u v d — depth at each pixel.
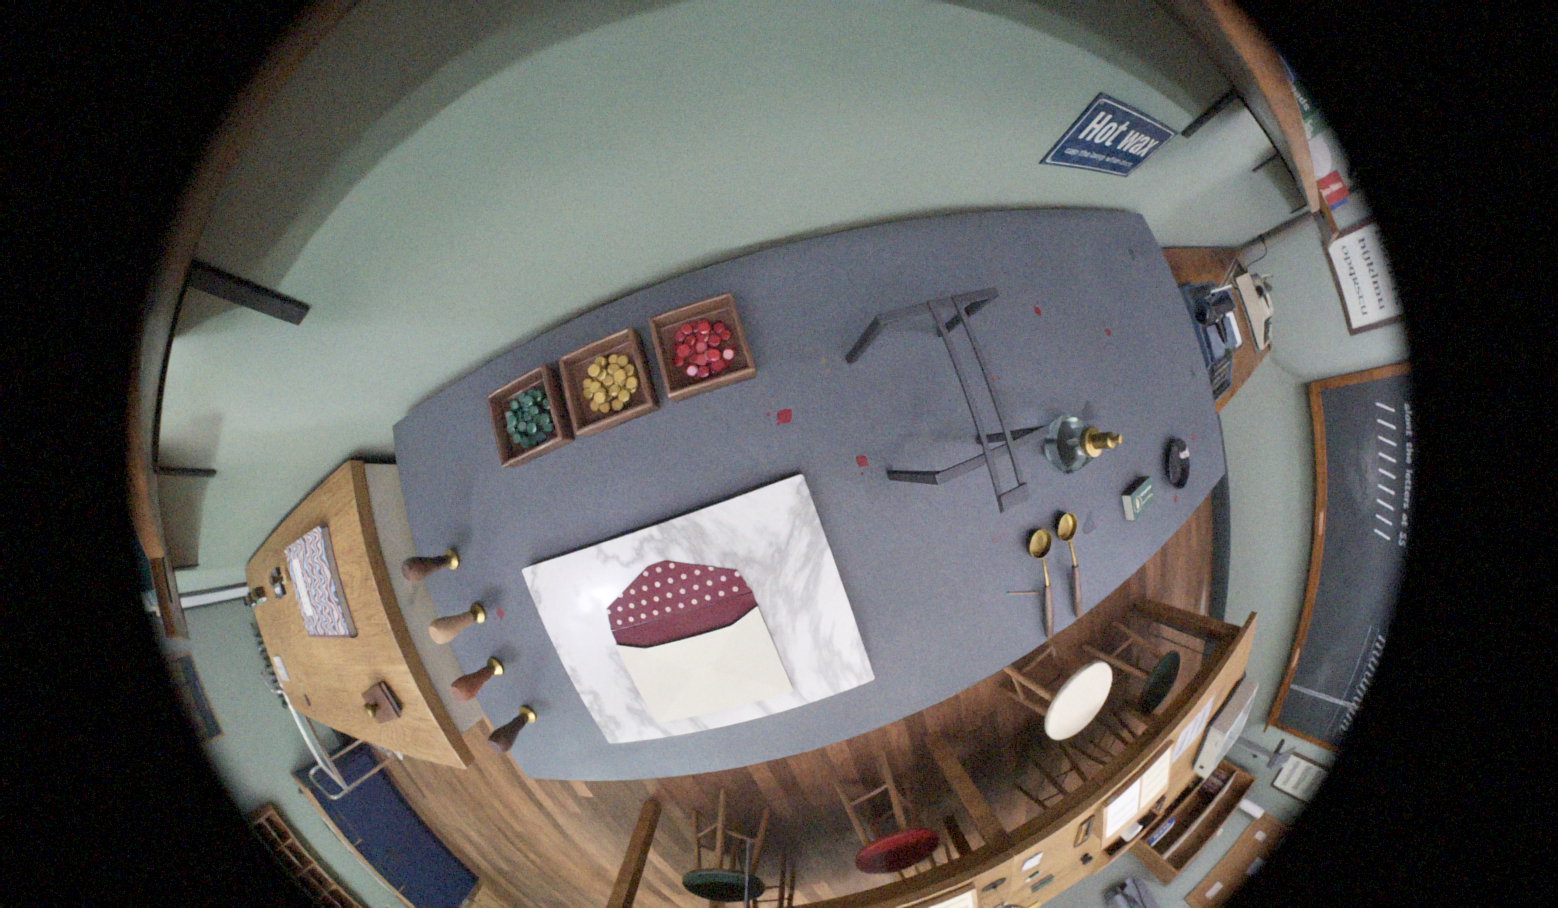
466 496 0.333
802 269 0.352
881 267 0.354
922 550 0.338
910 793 1.042
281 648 0.286
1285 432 0.627
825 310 0.350
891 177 0.303
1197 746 0.442
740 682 0.309
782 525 0.323
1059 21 0.084
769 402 0.344
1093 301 0.359
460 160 0.128
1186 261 0.597
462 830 1.050
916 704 0.329
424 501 0.331
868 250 0.355
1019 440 0.240
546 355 0.343
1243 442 0.969
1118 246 0.368
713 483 0.339
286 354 0.129
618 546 0.319
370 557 0.330
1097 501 0.344
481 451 0.336
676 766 0.320
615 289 0.361
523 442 0.321
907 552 0.338
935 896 0.422
